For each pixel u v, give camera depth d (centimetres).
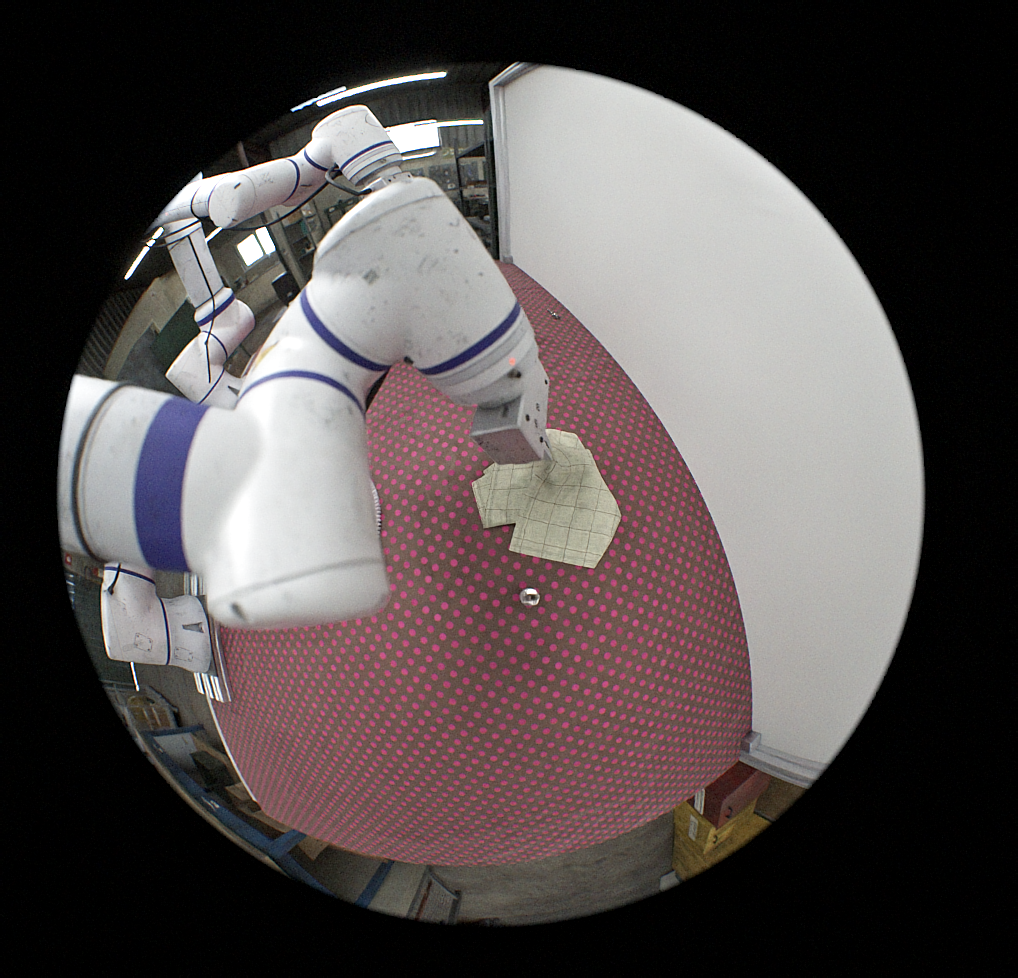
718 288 18.8
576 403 47.7
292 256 198.1
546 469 34.3
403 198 6.4
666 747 21.7
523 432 20.6
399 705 28.7
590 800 19.0
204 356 34.8
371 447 46.3
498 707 28.6
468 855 12.7
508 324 14.8
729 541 32.9
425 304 11.8
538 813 18.7
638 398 48.1
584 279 48.7
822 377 9.3
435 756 25.0
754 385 21.0
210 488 5.7
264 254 252.6
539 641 32.2
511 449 23.3
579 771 22.5
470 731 27.0
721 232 11.5
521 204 51.0
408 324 12.9
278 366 10.0
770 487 22.6
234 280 252.0
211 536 5.8
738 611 29.6
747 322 17.4
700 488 38.9
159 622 14.9
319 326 10.9
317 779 19.8
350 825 14.3
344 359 13.1
